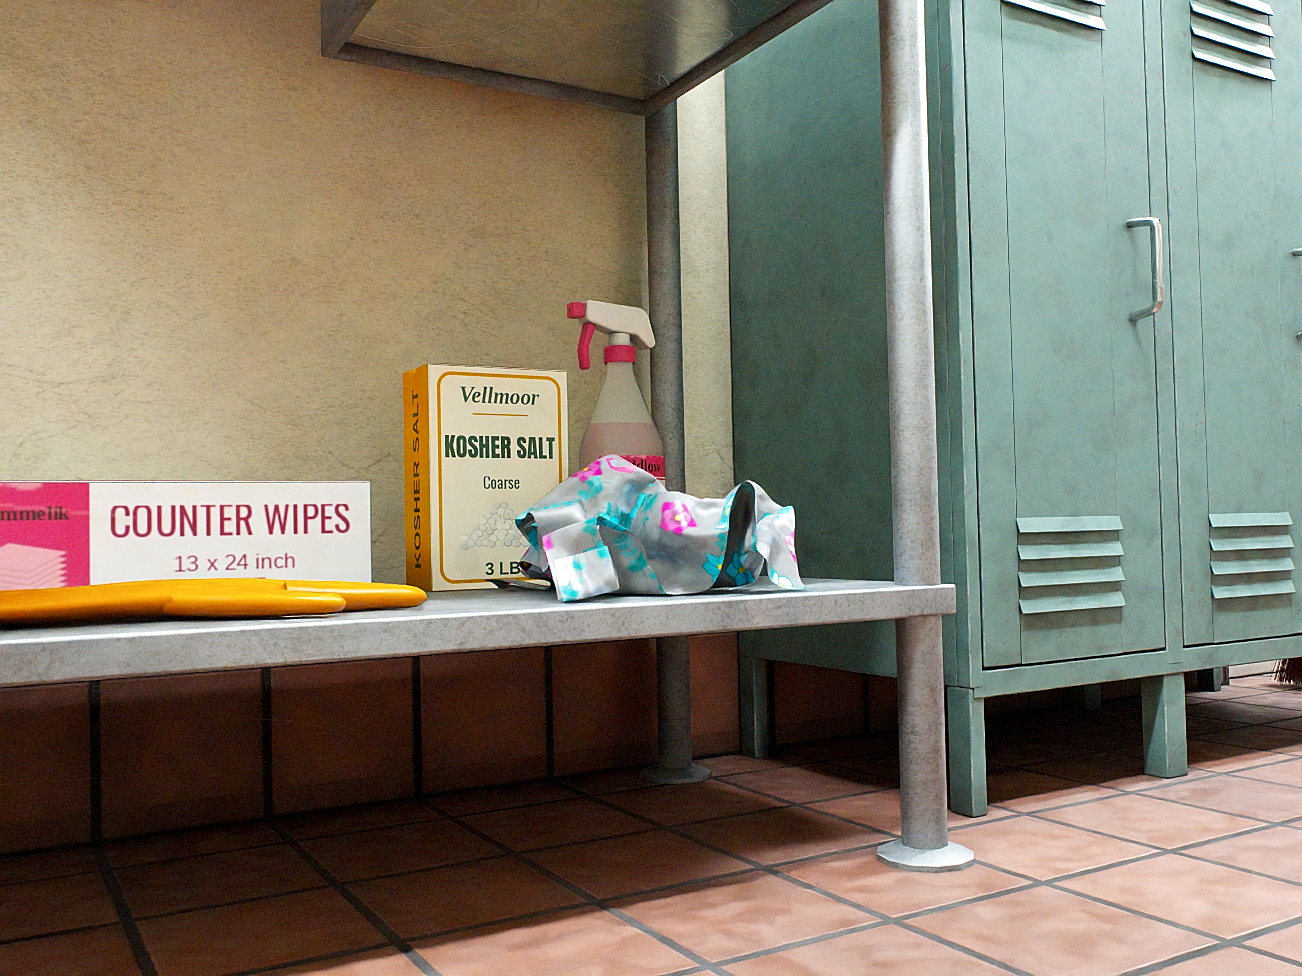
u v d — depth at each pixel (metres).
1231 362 1.302
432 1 1.018
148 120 1.096
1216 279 1.294
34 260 1.043
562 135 1.317
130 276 1.083
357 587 0.771
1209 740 1.429
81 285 1.062
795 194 1.308
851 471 1.226
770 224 1.349
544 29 1.079
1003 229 1.125
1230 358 1.301
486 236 1.266
